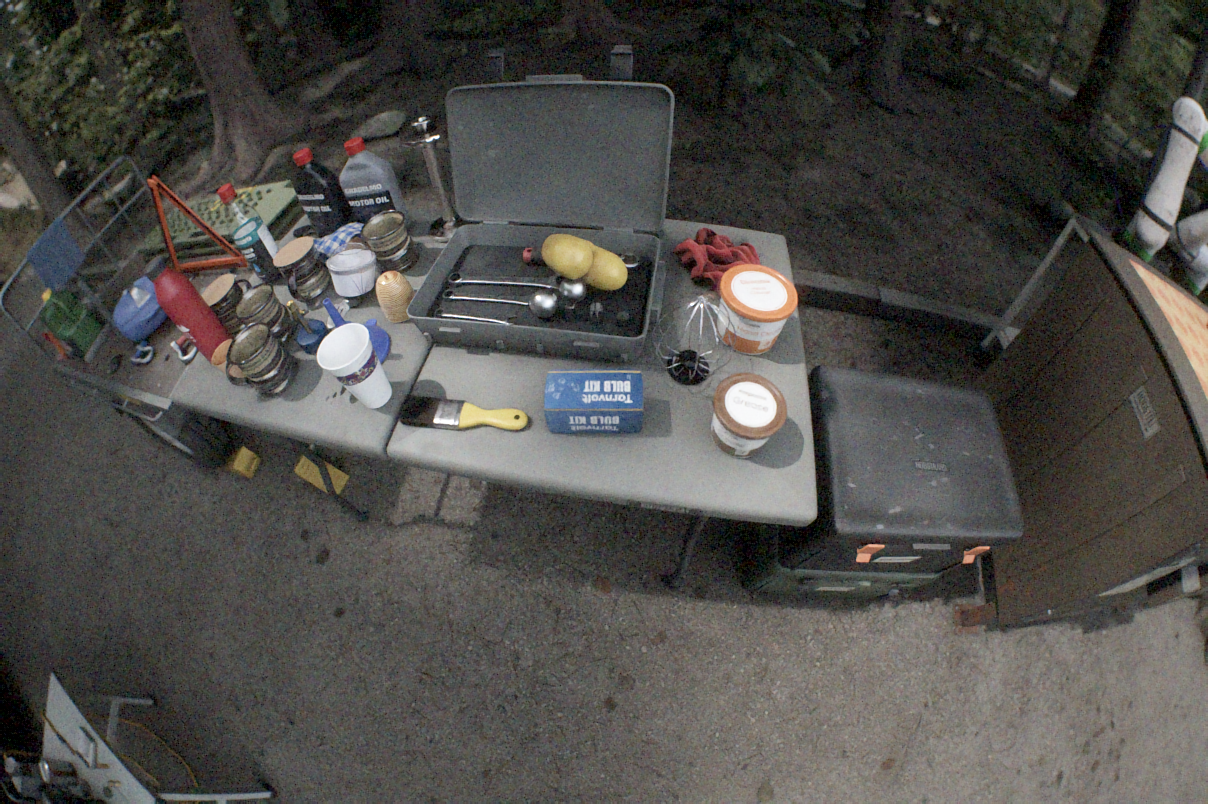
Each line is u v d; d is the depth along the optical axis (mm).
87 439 1466
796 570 903
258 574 1170
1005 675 898
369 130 2712
